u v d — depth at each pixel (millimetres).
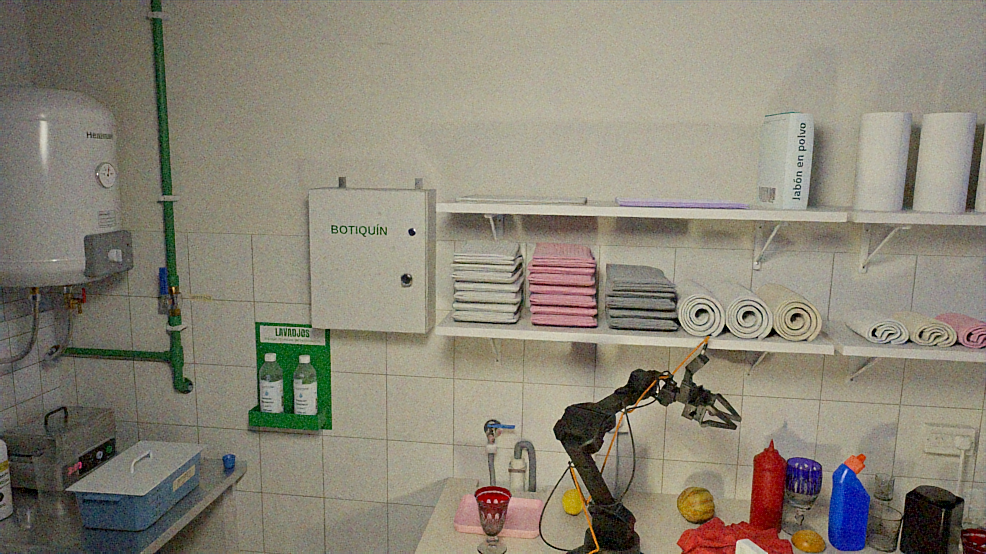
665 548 1712
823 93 1775
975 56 1715
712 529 1780
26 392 2086
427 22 1884
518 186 1919
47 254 1729
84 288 1954
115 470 1844
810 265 1846
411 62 1906
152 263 2109
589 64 1843
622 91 1842
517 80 1875
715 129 1825
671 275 1900
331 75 1943
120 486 1755
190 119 2020
